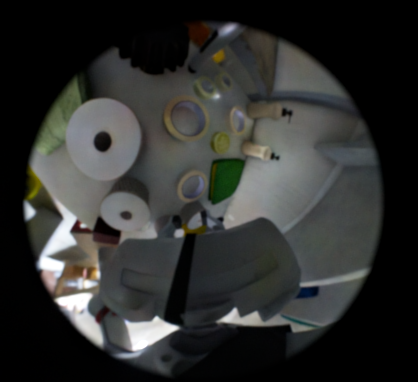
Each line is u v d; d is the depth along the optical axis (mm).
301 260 65
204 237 62
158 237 71
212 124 139
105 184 71
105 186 72
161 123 84
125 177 99
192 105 77
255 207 387
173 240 61
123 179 93
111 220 68
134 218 103
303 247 85
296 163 141
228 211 599
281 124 115
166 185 181
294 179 170
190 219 230
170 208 235
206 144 175
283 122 103
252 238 53
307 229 105
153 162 126
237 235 59
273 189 270
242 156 308
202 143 166
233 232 62
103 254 138
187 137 118
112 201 62
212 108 104
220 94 77
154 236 256
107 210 59
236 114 141
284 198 231
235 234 60
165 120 73
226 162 211
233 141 218
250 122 189
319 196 86
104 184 69
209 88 55
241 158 313
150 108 52
